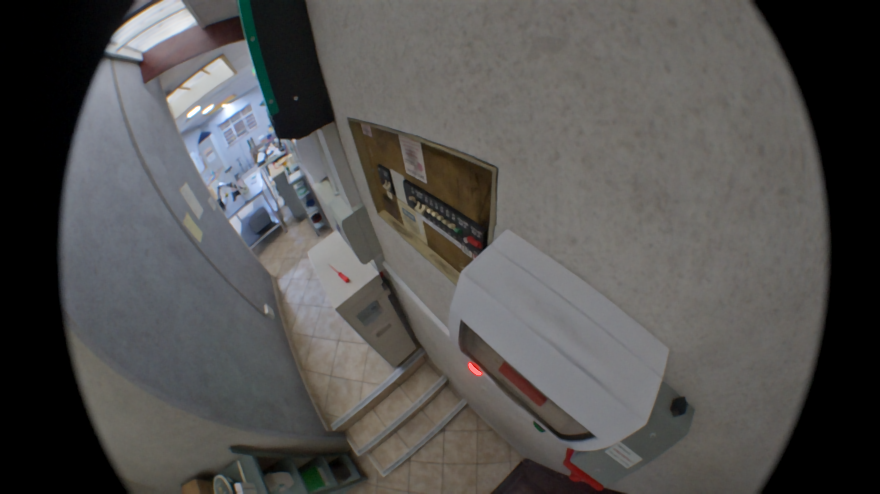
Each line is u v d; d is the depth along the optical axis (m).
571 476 0.187
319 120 0.424
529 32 0.096
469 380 0.972
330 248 1.074
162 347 0.311
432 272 0.493
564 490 0.640
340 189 0.627
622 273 0.141
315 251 1.073
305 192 2.398
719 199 0.054
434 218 0.375
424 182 0.351
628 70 0.068
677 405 0.102
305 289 2.228
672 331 0.113
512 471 1.419
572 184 0.143
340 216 0.624
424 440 1.571
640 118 0.079
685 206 0.078
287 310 2.059
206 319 0.717
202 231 1.010
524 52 0.108
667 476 0.139
